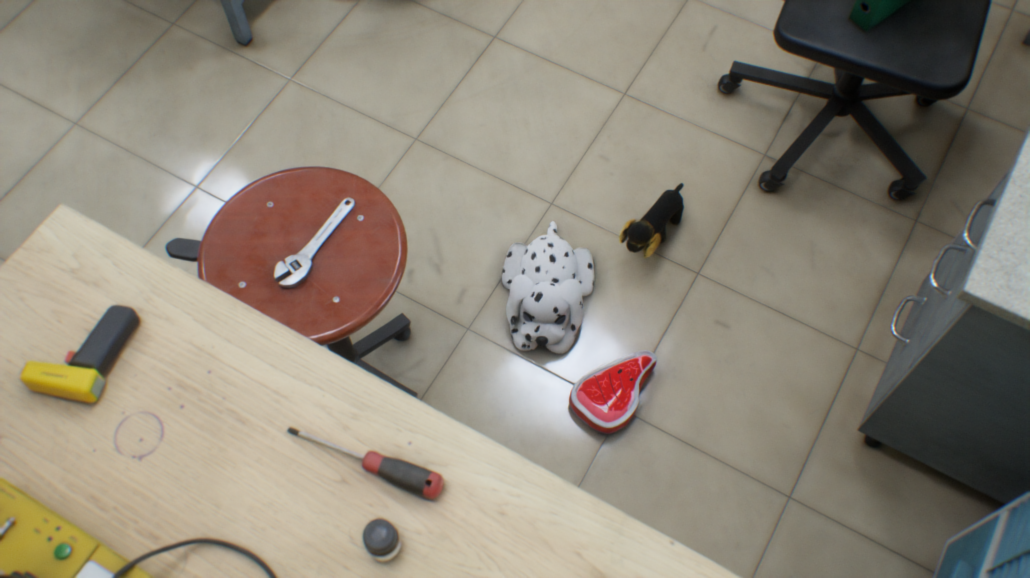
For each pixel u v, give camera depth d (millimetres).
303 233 1761
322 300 1697
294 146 2556
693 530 2079
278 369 1310
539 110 2606
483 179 2504
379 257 1736
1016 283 1510
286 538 1204
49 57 2704
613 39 2721
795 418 2195
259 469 1245
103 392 1296
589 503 1222
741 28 2737
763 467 2143
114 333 1300
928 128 2570
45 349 1326
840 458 2151
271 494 1230
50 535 1148
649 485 2125
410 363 2264
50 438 1267
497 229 2433
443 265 2386
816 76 2655
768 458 2152
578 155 2537
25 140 2571
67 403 1289
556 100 2622
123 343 1317
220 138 2570
